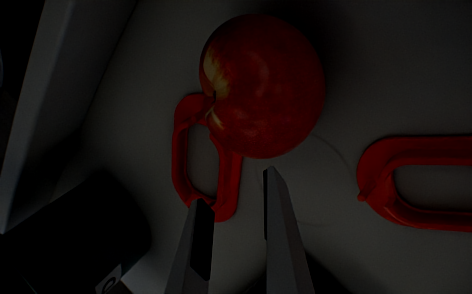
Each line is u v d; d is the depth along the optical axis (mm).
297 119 222
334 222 303
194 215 187
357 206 288
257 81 215
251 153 236
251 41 216
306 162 294
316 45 253
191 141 340
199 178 354
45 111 327
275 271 144
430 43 220
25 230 367
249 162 319
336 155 279
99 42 310
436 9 211
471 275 265
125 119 369
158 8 300
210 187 352
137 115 359
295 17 252
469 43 209
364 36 236
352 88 254
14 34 1816
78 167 440
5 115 2168
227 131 228
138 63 333
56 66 290
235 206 343
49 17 266
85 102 371
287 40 219
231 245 370
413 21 219
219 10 276
